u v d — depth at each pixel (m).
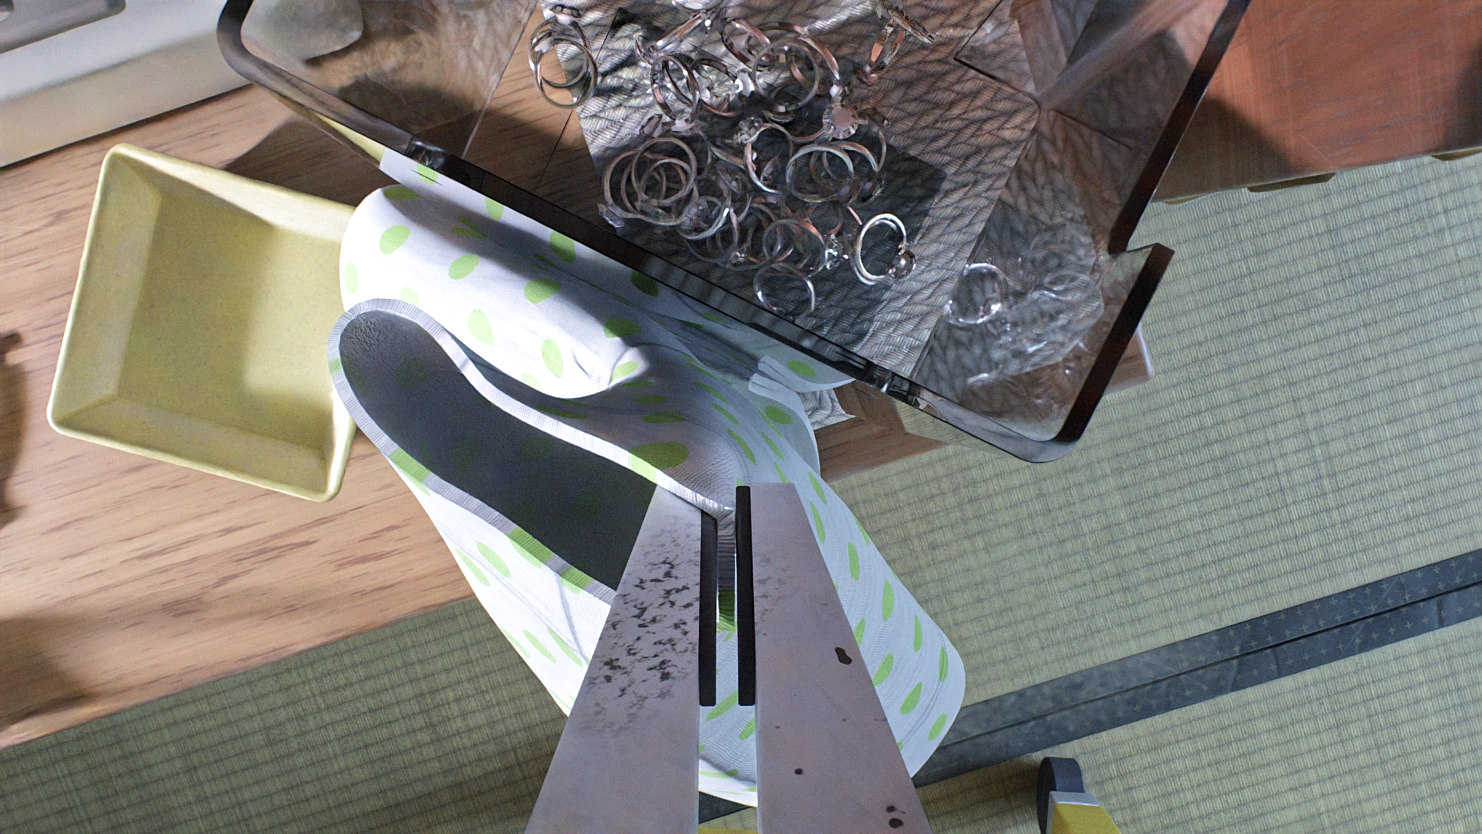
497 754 1.167
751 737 0.279
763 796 0.132
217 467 0.391
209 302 0.400
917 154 0.397
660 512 0.173
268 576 0.415
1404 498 1.143
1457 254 1.120
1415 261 1.121
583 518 0.312
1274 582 1.151
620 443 0.187
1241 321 1.126
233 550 0.414
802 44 0.373
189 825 1.173
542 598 0.205
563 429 0.198
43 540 0.413
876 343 0.403
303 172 0.401
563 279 0.327
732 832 0.987
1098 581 1.151
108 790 1.169
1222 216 1.116
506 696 1.161
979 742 1.167
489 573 0.226
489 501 0.282
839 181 0.390
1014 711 1.164
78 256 0.404
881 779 0.134
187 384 0.403
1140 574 1.150
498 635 1.155
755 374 0.354
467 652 1.156
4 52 0.297
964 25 0.393
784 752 0.137
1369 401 1.134
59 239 0.403
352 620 0.417
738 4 0.392
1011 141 0.396
